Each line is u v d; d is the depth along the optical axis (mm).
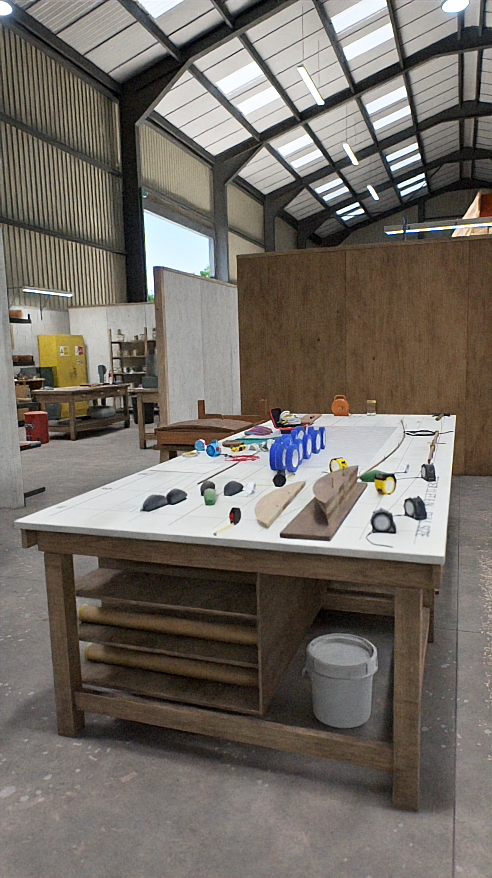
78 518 2031
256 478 2590
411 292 6215
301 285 6573
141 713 2059
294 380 6753
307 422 4389
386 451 3173
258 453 3199
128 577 2277
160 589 2153
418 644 1689
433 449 2876
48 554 2065
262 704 1964
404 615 1690
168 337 8125
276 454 2680
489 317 6010
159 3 13413
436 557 1578
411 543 1678
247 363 6904
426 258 6121
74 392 9579
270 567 1815
